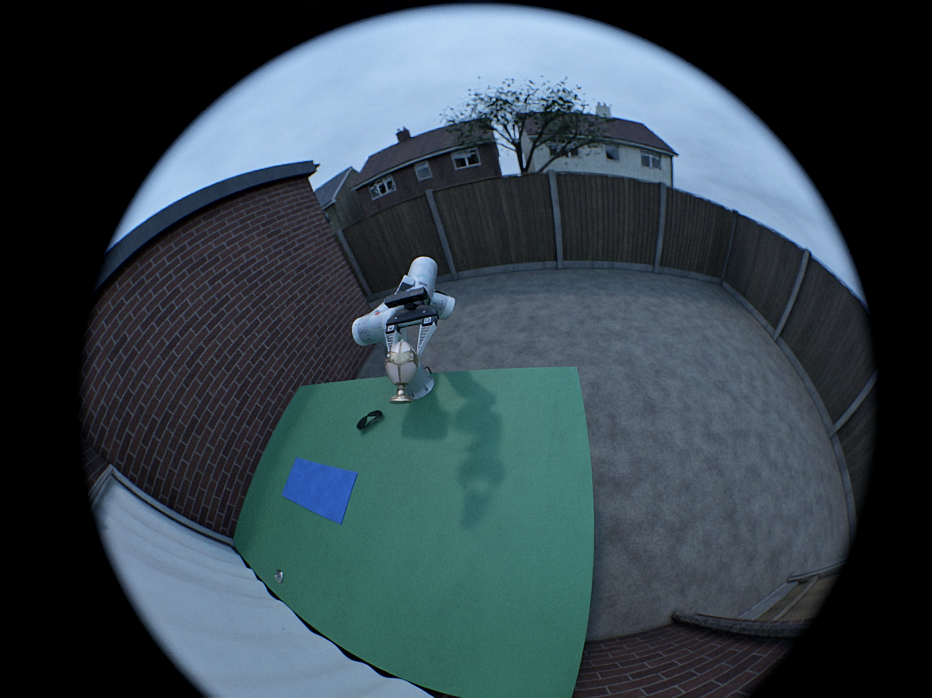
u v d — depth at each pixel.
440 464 0.808
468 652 0.388
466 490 0.728
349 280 2.449
